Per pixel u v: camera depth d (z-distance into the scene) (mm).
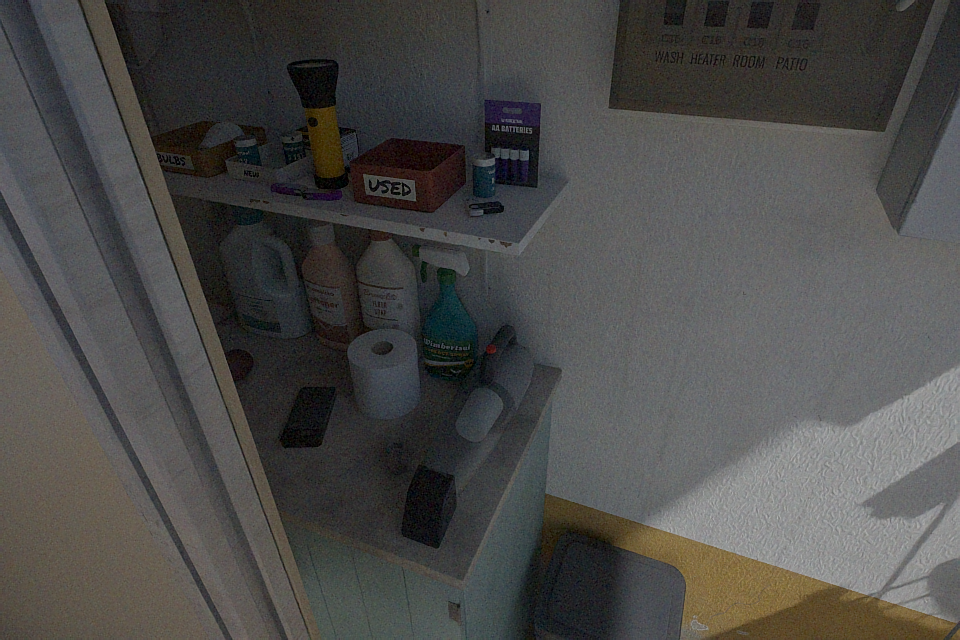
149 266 160
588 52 779
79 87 133
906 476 932
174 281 169
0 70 118
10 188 129
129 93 144
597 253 936
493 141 844
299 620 278
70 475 306
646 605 1148
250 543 231
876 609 1109
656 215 864
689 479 1119
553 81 818
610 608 1144
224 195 861
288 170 875
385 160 879
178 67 1071
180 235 168
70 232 138
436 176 768
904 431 892
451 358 1031
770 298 863
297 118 1027
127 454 188
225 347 1166
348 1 874
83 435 269
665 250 888
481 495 846
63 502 337
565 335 1051
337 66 783
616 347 1021
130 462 190
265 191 862
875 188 732
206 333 185
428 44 861
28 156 126
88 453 279
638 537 1269
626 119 807
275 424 976
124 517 308
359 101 959
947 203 582
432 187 764
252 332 1204
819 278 819
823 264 806
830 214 769
